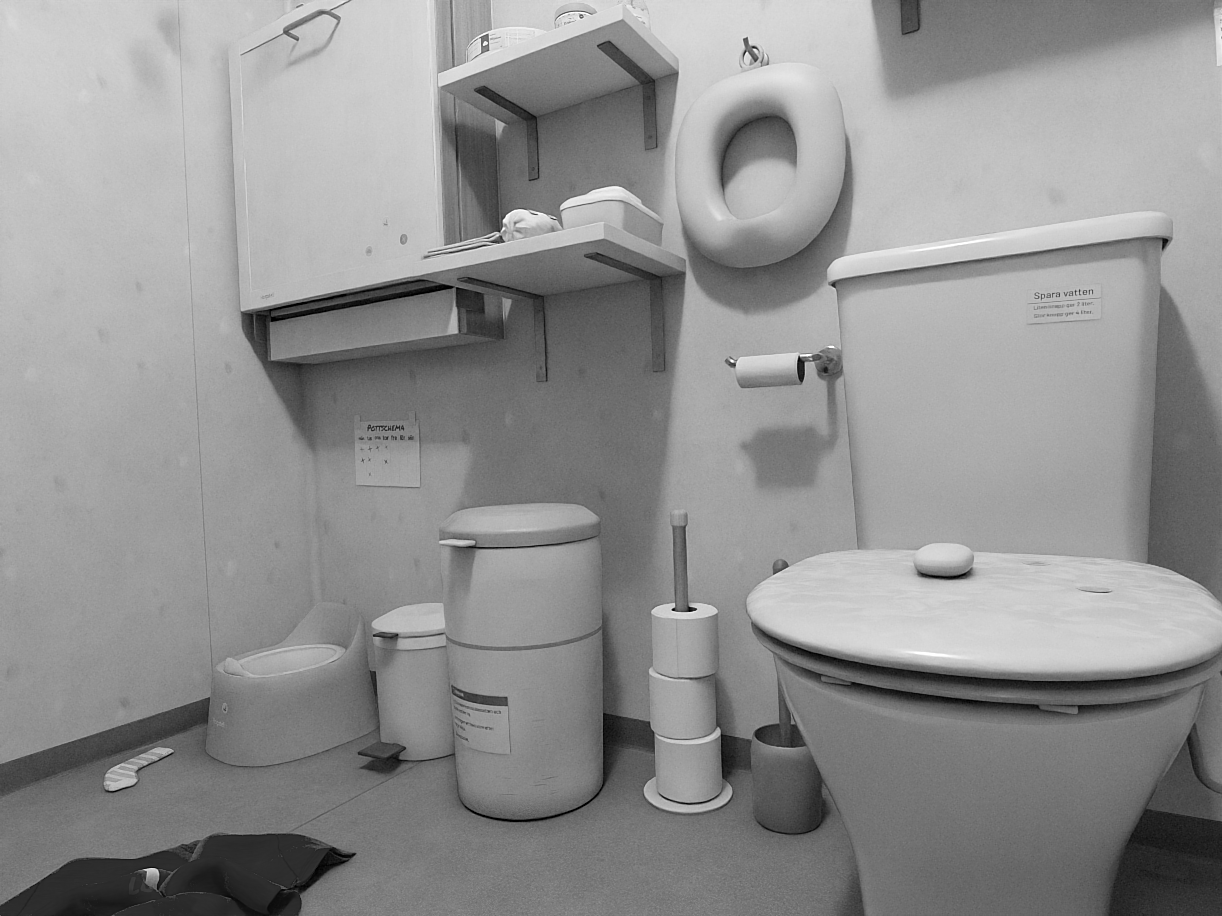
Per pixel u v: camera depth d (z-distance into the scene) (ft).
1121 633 1.580
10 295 4.295
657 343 4.382
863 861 2.110
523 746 3.727
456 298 4.535
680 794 3.819
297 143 5.042
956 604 1.856
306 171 5.008
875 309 3.182
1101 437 2.809
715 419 4.235
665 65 4.158
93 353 4.675
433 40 4.418
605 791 4.055
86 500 4.629
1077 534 2.878
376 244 4.700
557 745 3.773
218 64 5.412
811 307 3.928
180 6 5.172
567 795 3.815
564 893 3.142
